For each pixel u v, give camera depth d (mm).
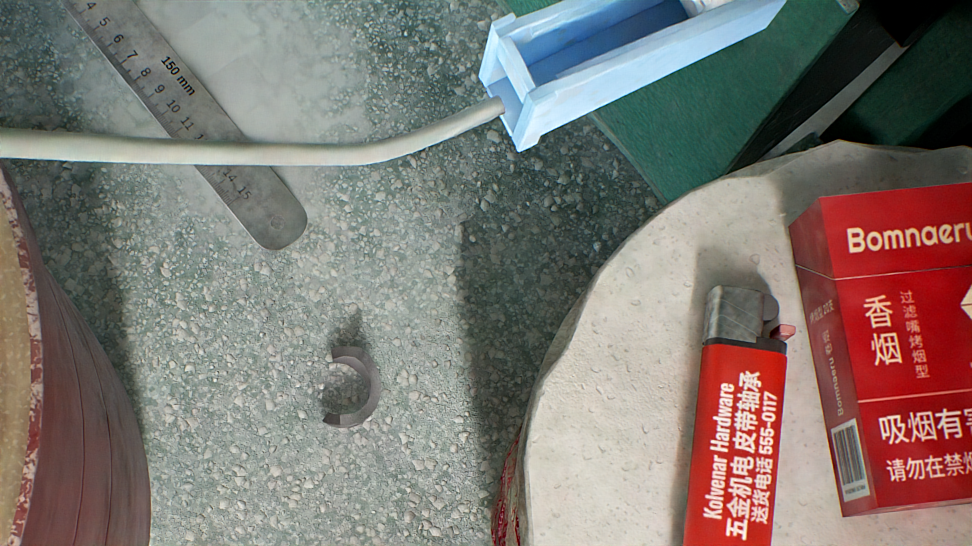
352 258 481
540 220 485
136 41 496
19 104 492
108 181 486
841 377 314
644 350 332
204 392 470
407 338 475
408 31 500
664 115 444
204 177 485
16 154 142
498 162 489
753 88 385
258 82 495
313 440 467
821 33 340
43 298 257
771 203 343
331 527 460
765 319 323
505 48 191
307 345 474
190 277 479
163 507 461
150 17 499
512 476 412
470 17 502
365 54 498
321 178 487
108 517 364
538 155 490
